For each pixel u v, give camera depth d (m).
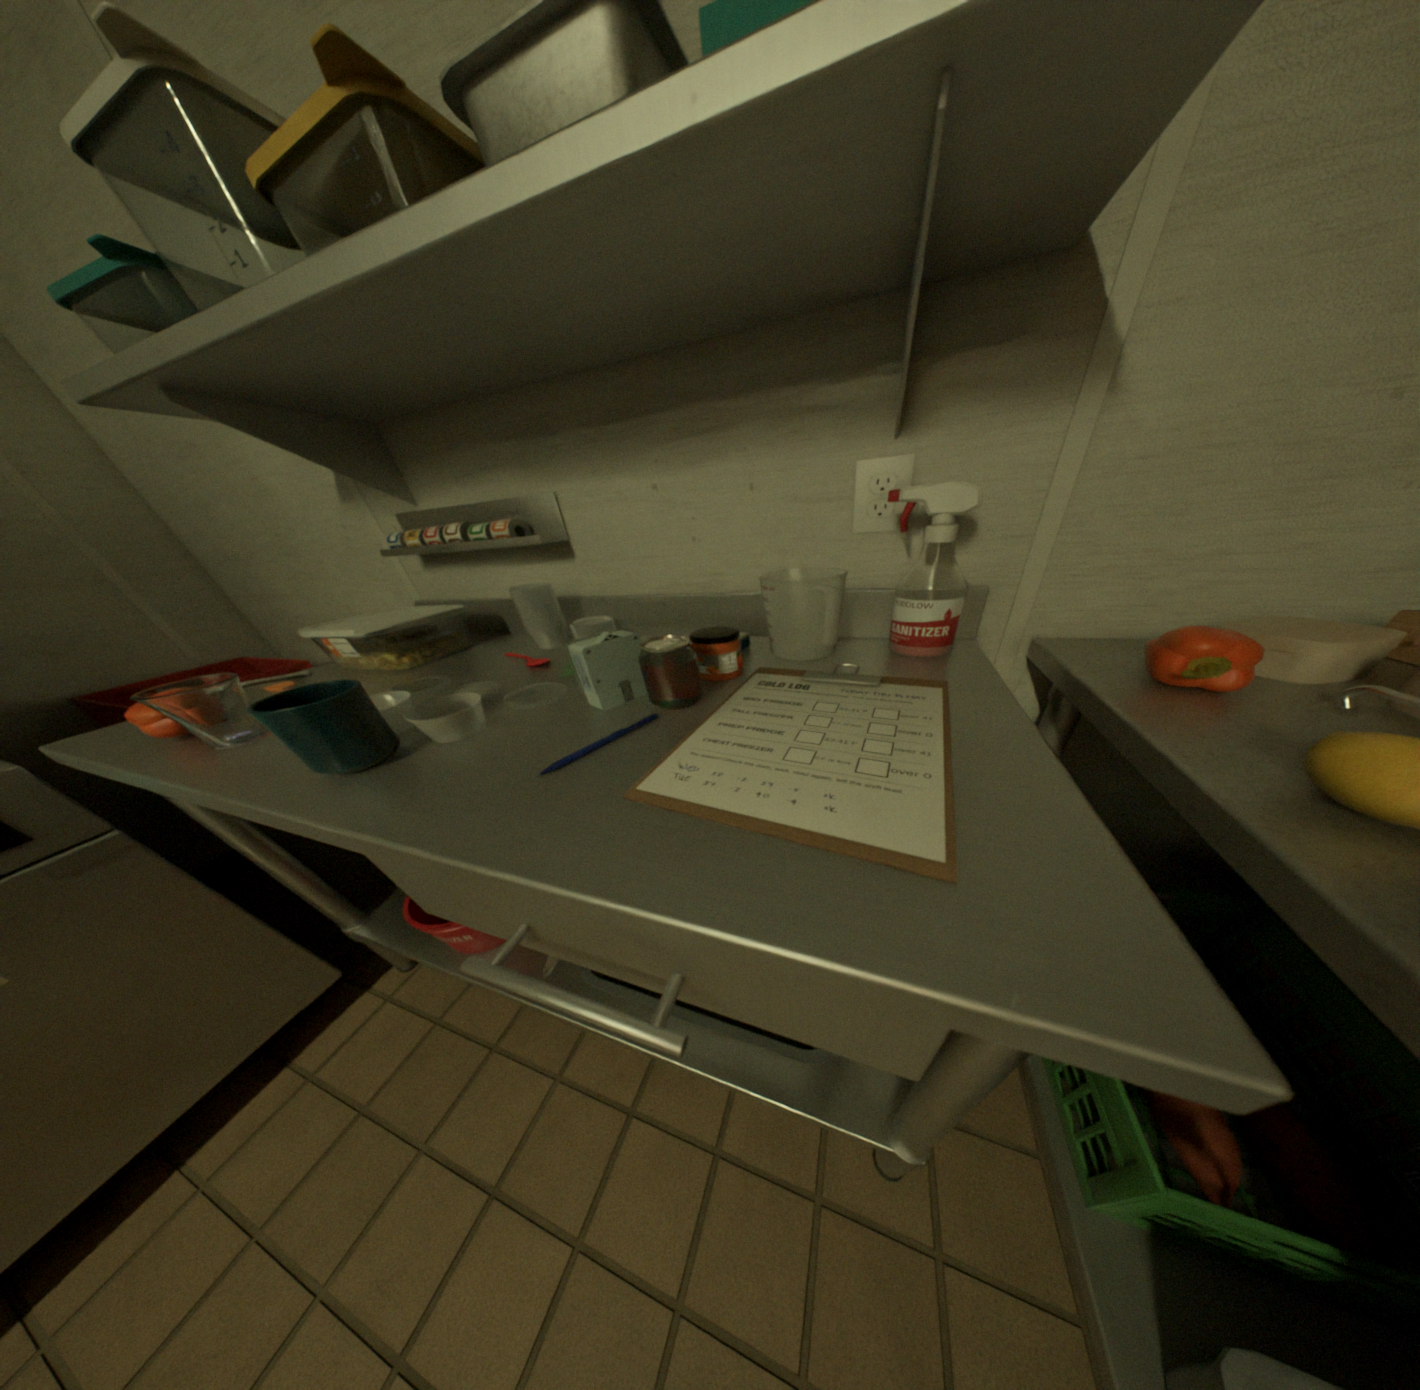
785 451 0.561
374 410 0.662
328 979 0.820
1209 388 0.413
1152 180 0.354
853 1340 0.487
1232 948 0.635
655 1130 0.670
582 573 0.784
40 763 0.974
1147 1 0.194
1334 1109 0.490
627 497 0.668
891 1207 0.576
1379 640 0.372
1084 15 0.197
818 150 0.258
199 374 0.482
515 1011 0.856
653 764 0.366
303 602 1.130
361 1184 0.641
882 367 0.480
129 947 0.588
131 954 0.590
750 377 0.525
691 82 0.227
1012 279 0.412
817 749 0.358
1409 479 0.408
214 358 0.448
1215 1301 0.388
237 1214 0.624
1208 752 0.315
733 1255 0.550
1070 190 0.313
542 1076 0.750
